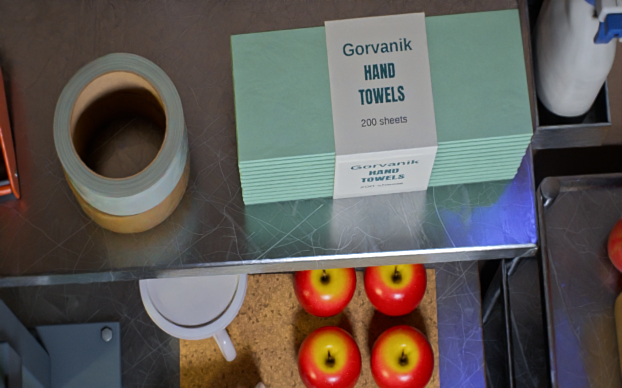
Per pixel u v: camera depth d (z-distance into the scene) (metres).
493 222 1.242
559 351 1.803
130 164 1.252
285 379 1.760
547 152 1.909
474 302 1.786
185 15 1.283
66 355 1.756
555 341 1.805
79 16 1.282
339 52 1.158
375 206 1.244
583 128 1.401
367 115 1.146
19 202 1.243
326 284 1.721
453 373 1.766
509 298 2.168
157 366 1.766
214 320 1.681
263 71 1.155
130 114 1.258
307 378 1.705
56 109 1.162
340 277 1.722
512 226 1.241
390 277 1.726
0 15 1.282
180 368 1.762
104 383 1.749
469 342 1.774
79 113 1.184
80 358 1.755
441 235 1.239
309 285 1.720
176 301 1.686
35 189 1.246
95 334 1.762
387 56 1.157
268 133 1.143
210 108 1.263
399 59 1.157
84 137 1.229
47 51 1.275
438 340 1.775
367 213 1.243
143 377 1.763
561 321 1.811
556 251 1.832
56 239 1.236
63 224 1.239
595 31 1.285
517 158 1.195
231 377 1.760
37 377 1.654
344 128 1.144
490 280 2.571
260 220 1.241
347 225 1.240
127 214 1.189
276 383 1.759
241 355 1.766
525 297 2.169
